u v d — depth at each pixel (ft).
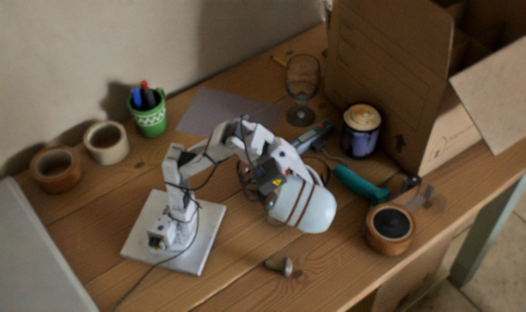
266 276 3.743
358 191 4.053
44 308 3.492
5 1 3.458
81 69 4.122
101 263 3.808
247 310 3.595
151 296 3.657
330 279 3.728
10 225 3.870
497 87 3.540
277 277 3.738
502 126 3.485
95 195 4.159
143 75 4.529
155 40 4.376
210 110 4.695
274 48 5.183
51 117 4.231
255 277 3.739
